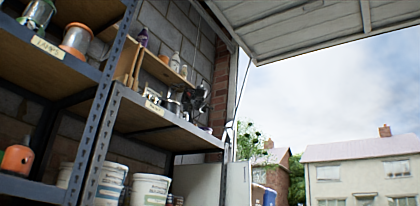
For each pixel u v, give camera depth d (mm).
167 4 1888
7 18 547
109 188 762
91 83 837
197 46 2158
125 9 975
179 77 1601
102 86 765
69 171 890
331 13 1930
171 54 1820
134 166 1352
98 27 1085
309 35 2194
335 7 1868
